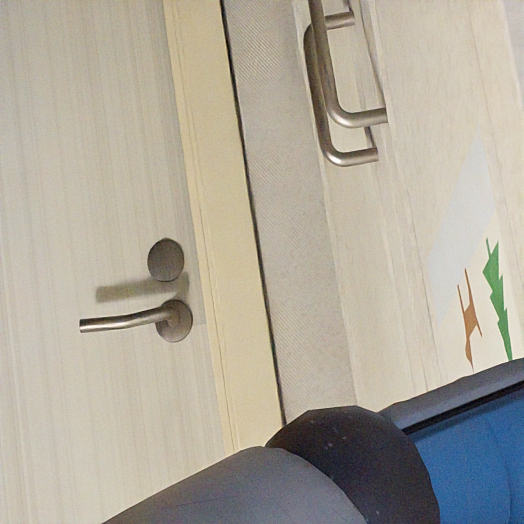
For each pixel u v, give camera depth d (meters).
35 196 1.715
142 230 1.704
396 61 0.808
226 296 1.590
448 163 0.692
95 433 1.646
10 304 1.683
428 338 0.813
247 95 1.660
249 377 1.568
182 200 1.713
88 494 1.629
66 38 1.764
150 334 1.674
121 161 1.725
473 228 0.650
